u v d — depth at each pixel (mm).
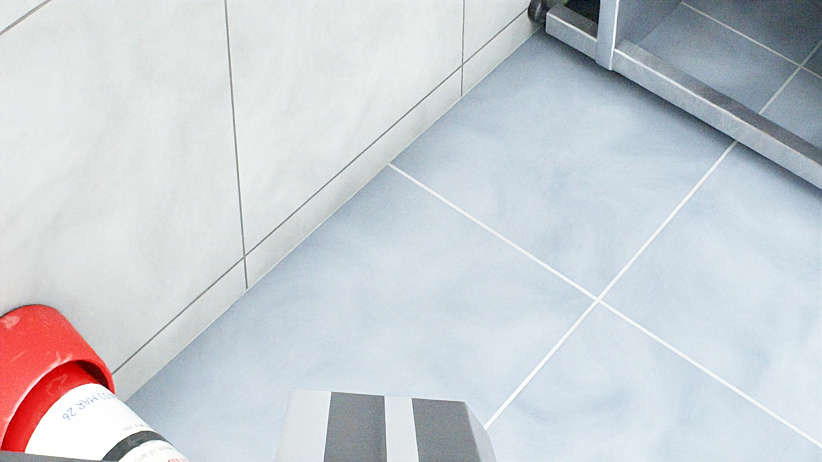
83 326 1480
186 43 1452
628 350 1635
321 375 1607
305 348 1633
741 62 1984
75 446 1303
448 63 1871
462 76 1911
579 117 1902
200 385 1595
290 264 1720
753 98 1933
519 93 1933
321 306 1676
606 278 1709
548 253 1736
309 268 1716
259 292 1689
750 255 1736
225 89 1529
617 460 1533
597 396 1591
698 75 1963
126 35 1378
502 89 1938
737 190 1812
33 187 1350
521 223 1769
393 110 1807
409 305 1678
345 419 101
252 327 1653
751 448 1543
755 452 1539
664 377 1609
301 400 105
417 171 1829
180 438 1546
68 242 1417
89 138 1388
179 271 1577
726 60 1986
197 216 1568
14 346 1349
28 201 1351
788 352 1634
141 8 1381
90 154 1397
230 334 1645
